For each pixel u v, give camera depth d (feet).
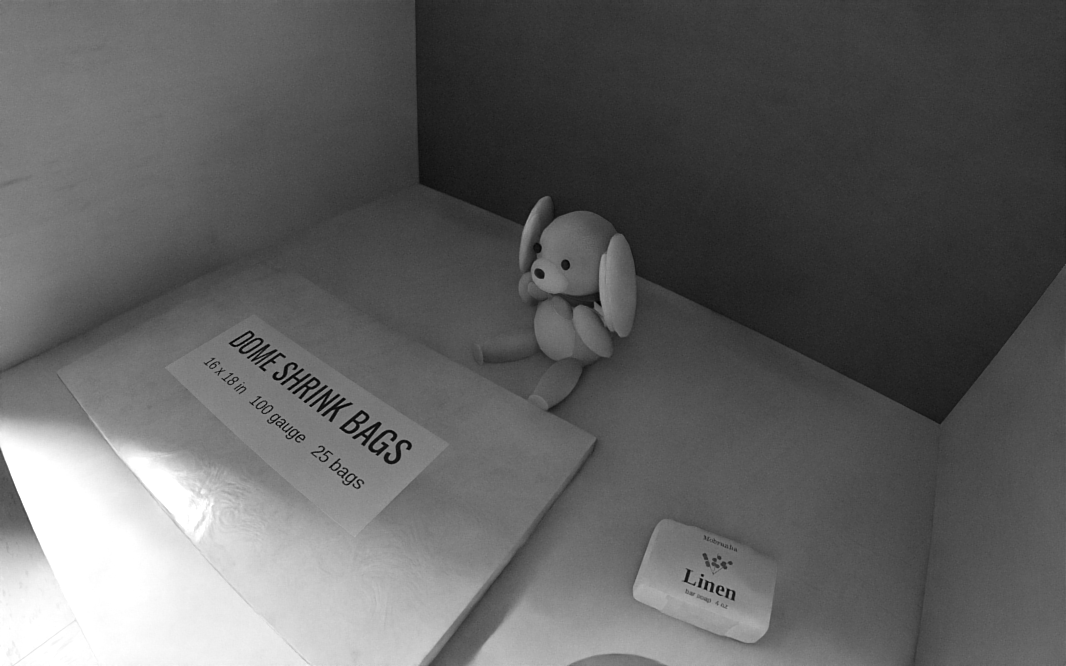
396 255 1.914
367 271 1.815
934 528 1.164
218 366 1.296
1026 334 1.143
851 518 1.189
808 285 1.564
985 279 1.217
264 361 1.331
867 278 1.432
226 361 1.314
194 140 1.469
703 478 1.259
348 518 1.012
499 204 2.204
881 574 1.069
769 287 1.655
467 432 1.228
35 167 1.126
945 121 1.104
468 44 1.859
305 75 1.684
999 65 0.974
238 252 1.800
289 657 0.833
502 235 2.101
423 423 1.234
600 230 1.247
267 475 1.063
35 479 1.011
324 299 1.570
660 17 1.405
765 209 1.530
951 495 1.163
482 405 1.300
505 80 1.852
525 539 1.065
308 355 1.368
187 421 1.143
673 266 1.846
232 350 1.349
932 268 1.296
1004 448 1.007
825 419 1.458
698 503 1.199
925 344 1.407
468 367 1.486
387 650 0.822
